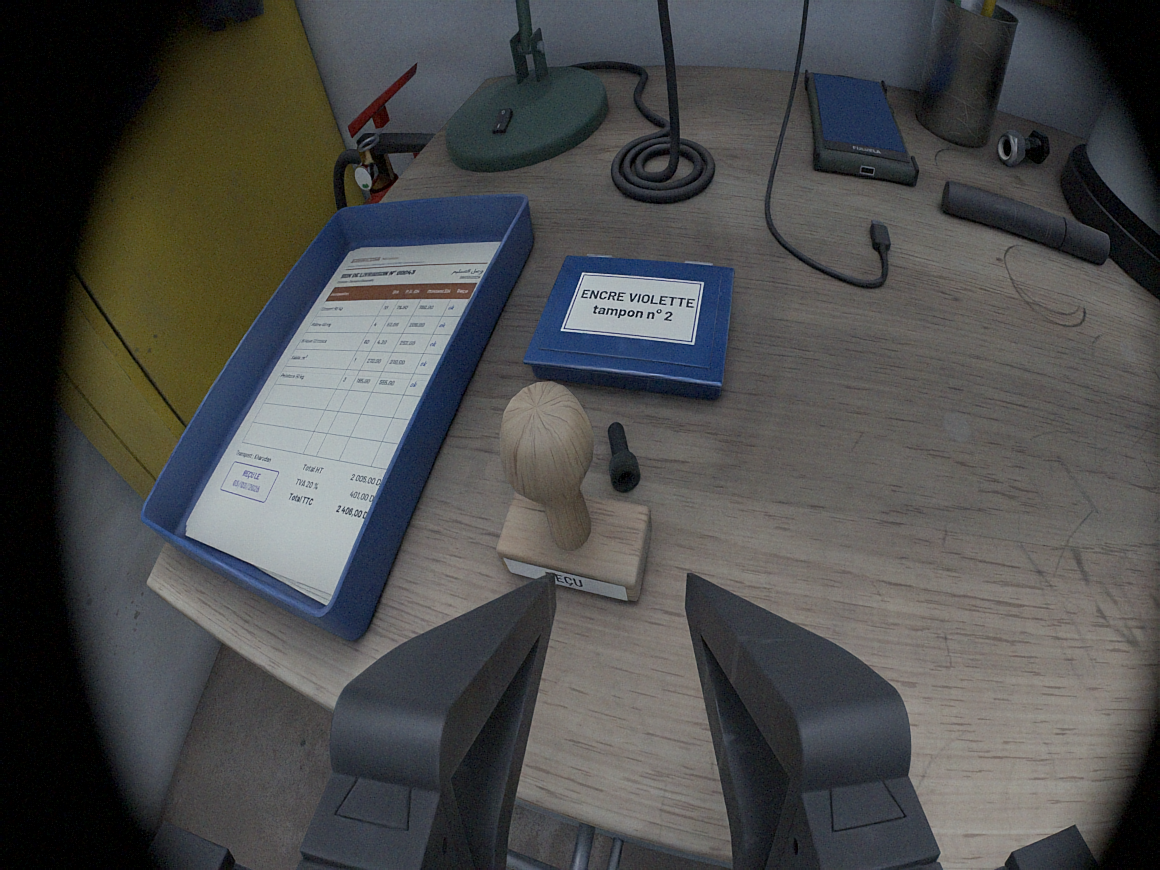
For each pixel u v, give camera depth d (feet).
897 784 0.211
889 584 0.586
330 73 1.805
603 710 0.555
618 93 1.456
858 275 0.890
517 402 0.480
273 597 0.572
